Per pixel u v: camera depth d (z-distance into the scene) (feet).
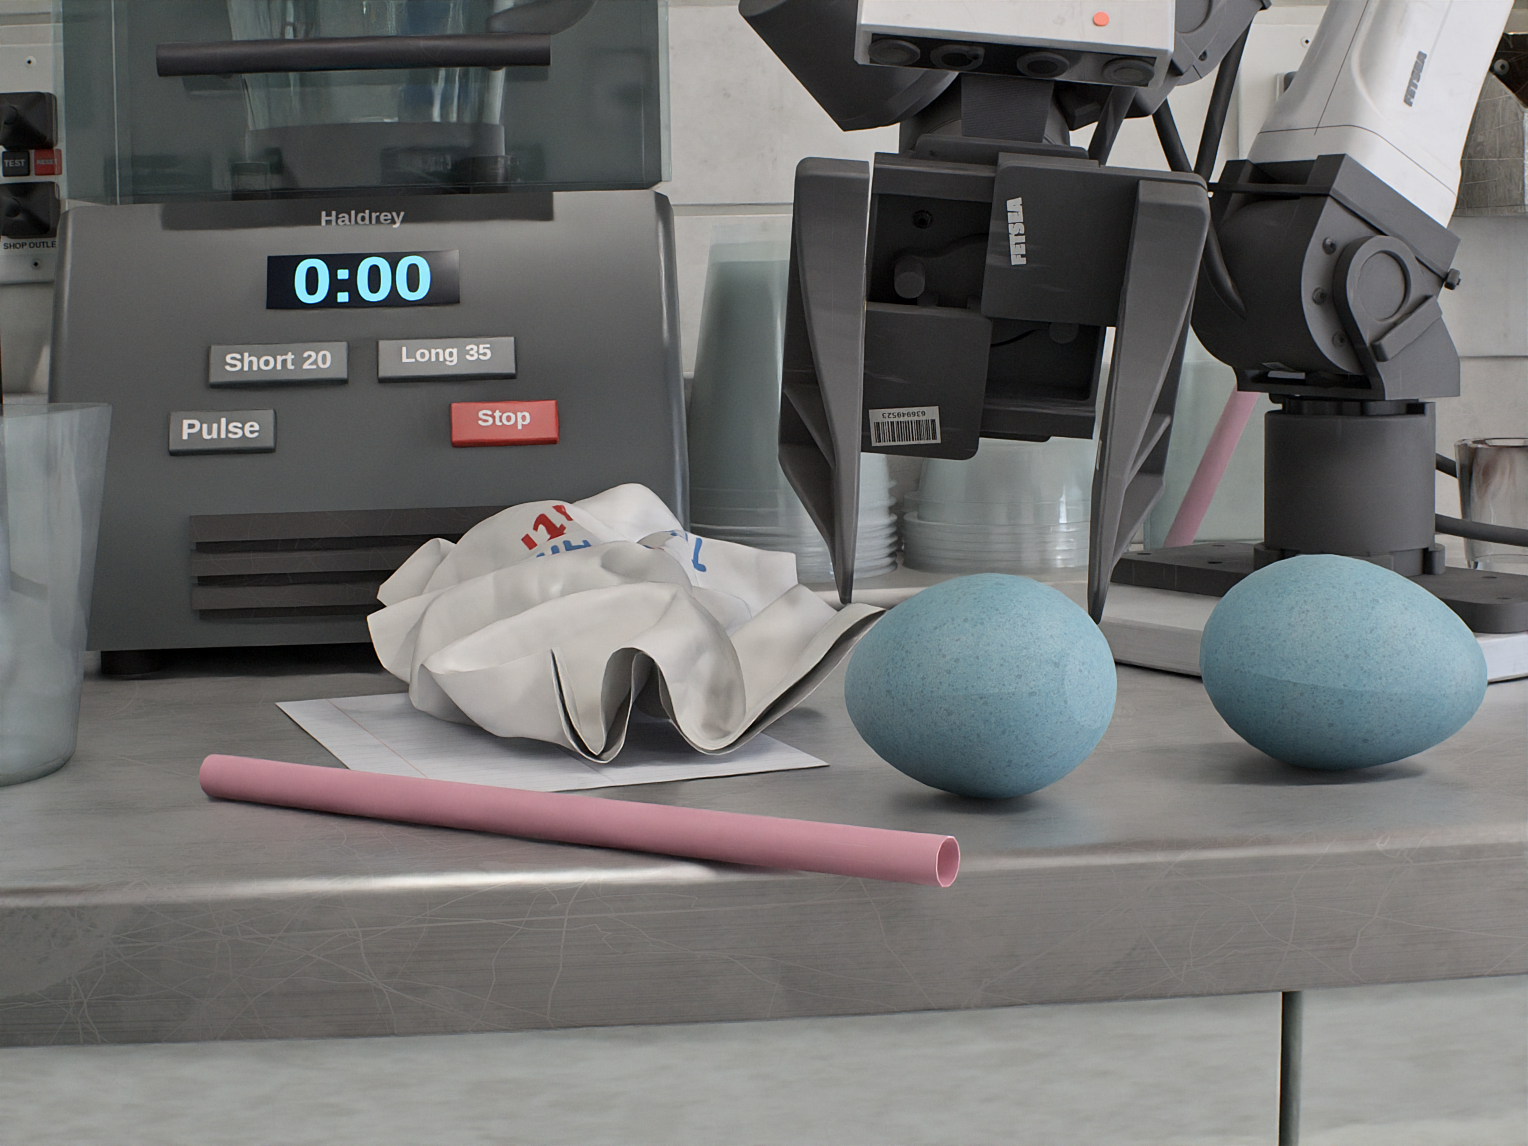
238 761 2.244
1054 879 2.018
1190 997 2.046
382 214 3.053
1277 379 3.038
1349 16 2.954
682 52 4.025
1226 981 2.043
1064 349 2.548
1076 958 2.028
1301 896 2.040
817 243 2.361
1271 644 2.214
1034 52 2.350
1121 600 3.052
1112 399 2.360
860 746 2.462
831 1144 2.081
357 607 2.940
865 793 2.244
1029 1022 2.085
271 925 1.960
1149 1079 2.102
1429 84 2.918
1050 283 2.432
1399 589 2.227
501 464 2.944
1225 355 3.014
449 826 2.124
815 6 2.538
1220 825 2.081
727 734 2.443
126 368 2.953
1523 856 2.056
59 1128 2.016
